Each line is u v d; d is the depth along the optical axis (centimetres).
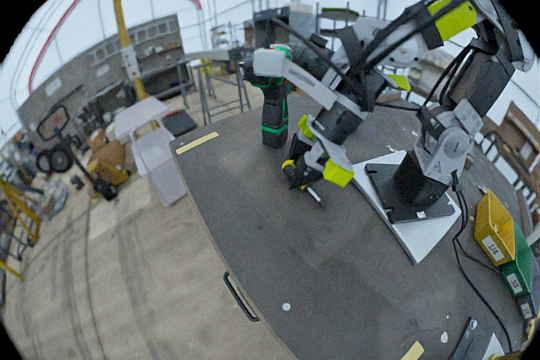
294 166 27.2
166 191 145.1
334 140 21.1
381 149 35.4
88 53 156.7
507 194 24.3
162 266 105.0
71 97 190.4
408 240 19.8
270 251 21.6
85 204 143.0
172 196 141.0
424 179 19.1
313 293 17.9
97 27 251.5
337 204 25.9
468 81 8.7
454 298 13.5
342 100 17.9
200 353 69.3
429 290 15.6
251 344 75.3
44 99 123.8
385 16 139.9
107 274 94.6
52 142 201.5
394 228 21.4
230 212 25.6
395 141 38.0
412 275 17.6
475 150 40.5
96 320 66.8
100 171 138.5
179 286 96.8
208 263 108.3
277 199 26.9
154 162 110.3
